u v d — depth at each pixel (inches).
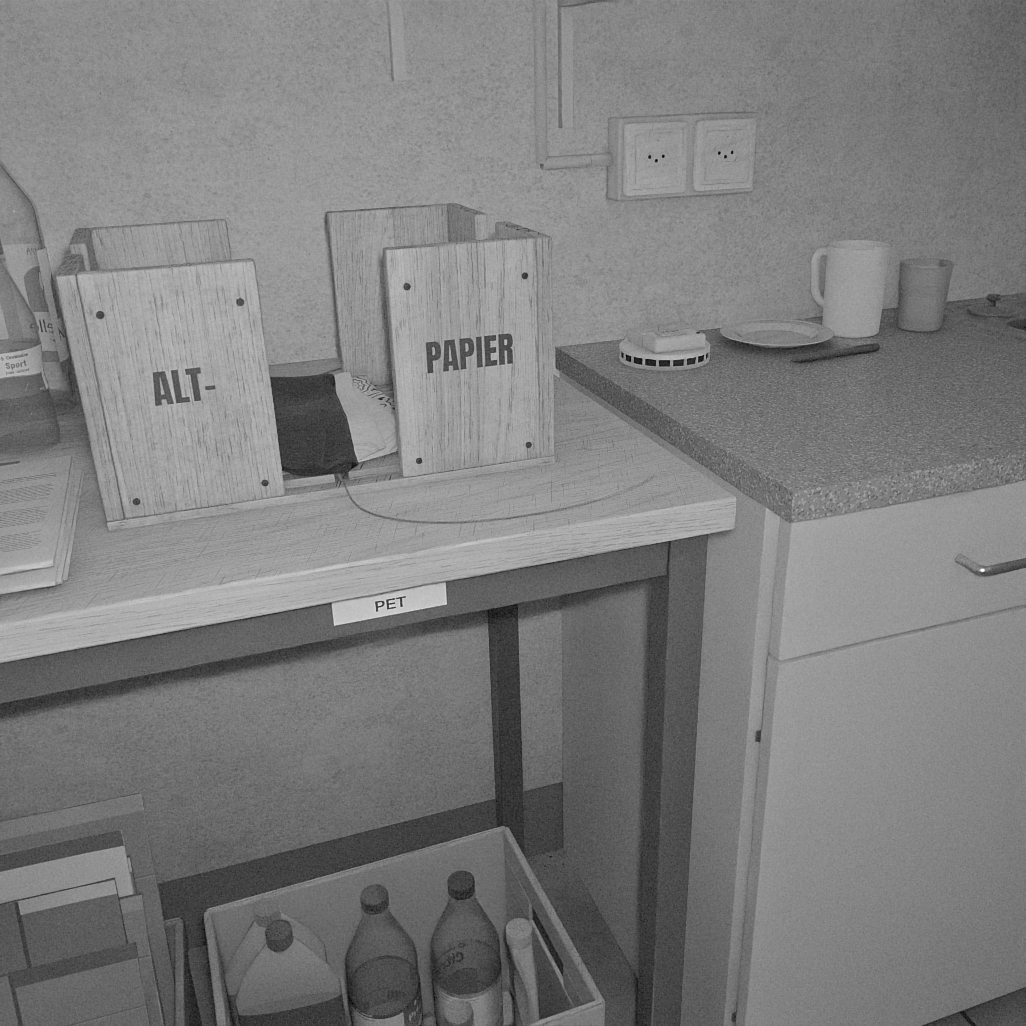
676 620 34.46
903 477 35.87
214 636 29.12
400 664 58.24
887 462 36.86
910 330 54.87
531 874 49.56
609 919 61.01
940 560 38.54
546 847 67.39
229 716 55.81
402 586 29.44
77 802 54.69
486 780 63.58
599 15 48.26
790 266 56.93
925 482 36.31
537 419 34.58
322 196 47.16
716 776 44.04
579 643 58.30
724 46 50.87
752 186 52.74
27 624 26.18
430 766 61.71
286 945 45.22
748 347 52.68
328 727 58.21
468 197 49.44
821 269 57.68
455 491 33.37
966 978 50.10
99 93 42.62
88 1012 45.37
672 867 39.02
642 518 31.36
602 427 38.99
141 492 31.00
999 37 55.88
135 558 29.31
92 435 29.89
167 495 31.31
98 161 43.55
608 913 61.01
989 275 61.83
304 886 49.27
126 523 31.21
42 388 37.96
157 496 31.21
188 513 31.74
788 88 52.87
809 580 36.70
